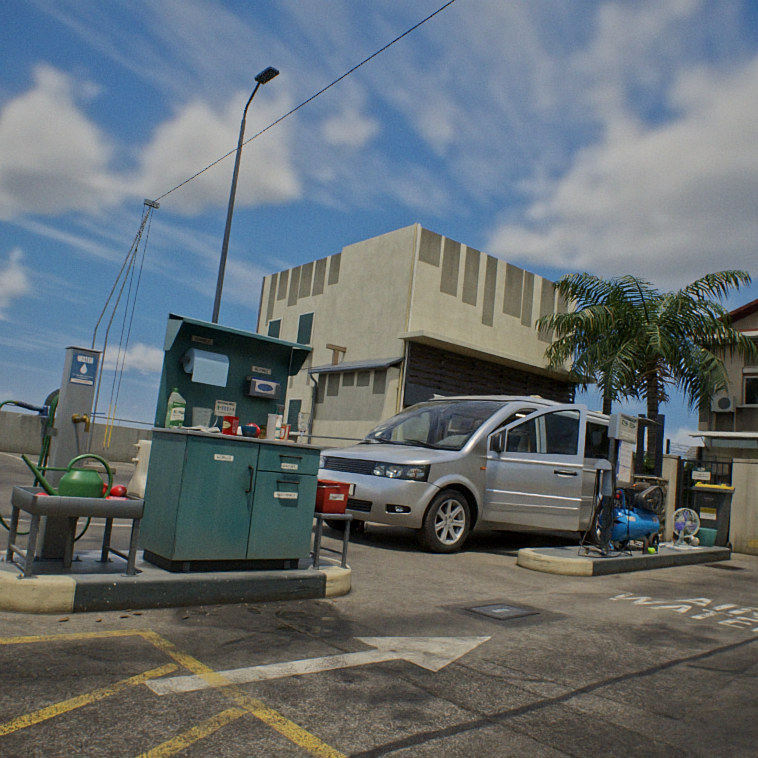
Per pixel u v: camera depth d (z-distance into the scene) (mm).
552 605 4493
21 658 2336
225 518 3697
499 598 4571
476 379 18890
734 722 2419
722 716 2479
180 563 3581
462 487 7003
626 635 3758
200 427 3763
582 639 3571
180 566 3581
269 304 24190
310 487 4096
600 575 6212
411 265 17592
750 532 9992
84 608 3064
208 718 2026
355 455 7039
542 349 21165
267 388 4377
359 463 6915
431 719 2218
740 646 3697
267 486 3888
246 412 4345
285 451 3979
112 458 20096
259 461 3855
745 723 2414
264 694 2290
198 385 4119
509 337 20149
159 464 3784
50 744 1714
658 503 7634
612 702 2558
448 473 6750
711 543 8943
